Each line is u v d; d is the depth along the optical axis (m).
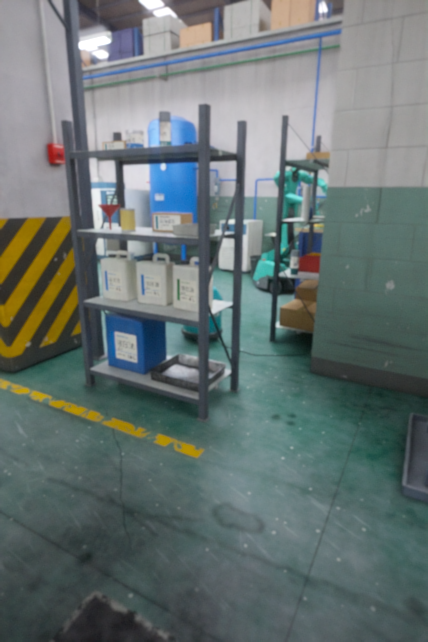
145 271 2.141
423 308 2.216
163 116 1.971
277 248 3.000
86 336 2.319
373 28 1.992
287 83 5.835
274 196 6.365
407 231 2.155
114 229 2.245
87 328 2.316
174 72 6.535
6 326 2.476
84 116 2.404
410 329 2.277
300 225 6.285
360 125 2.131
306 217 2.979
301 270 3.286
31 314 2.618
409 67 1.963
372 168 2.157
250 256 5.873
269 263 4.856
